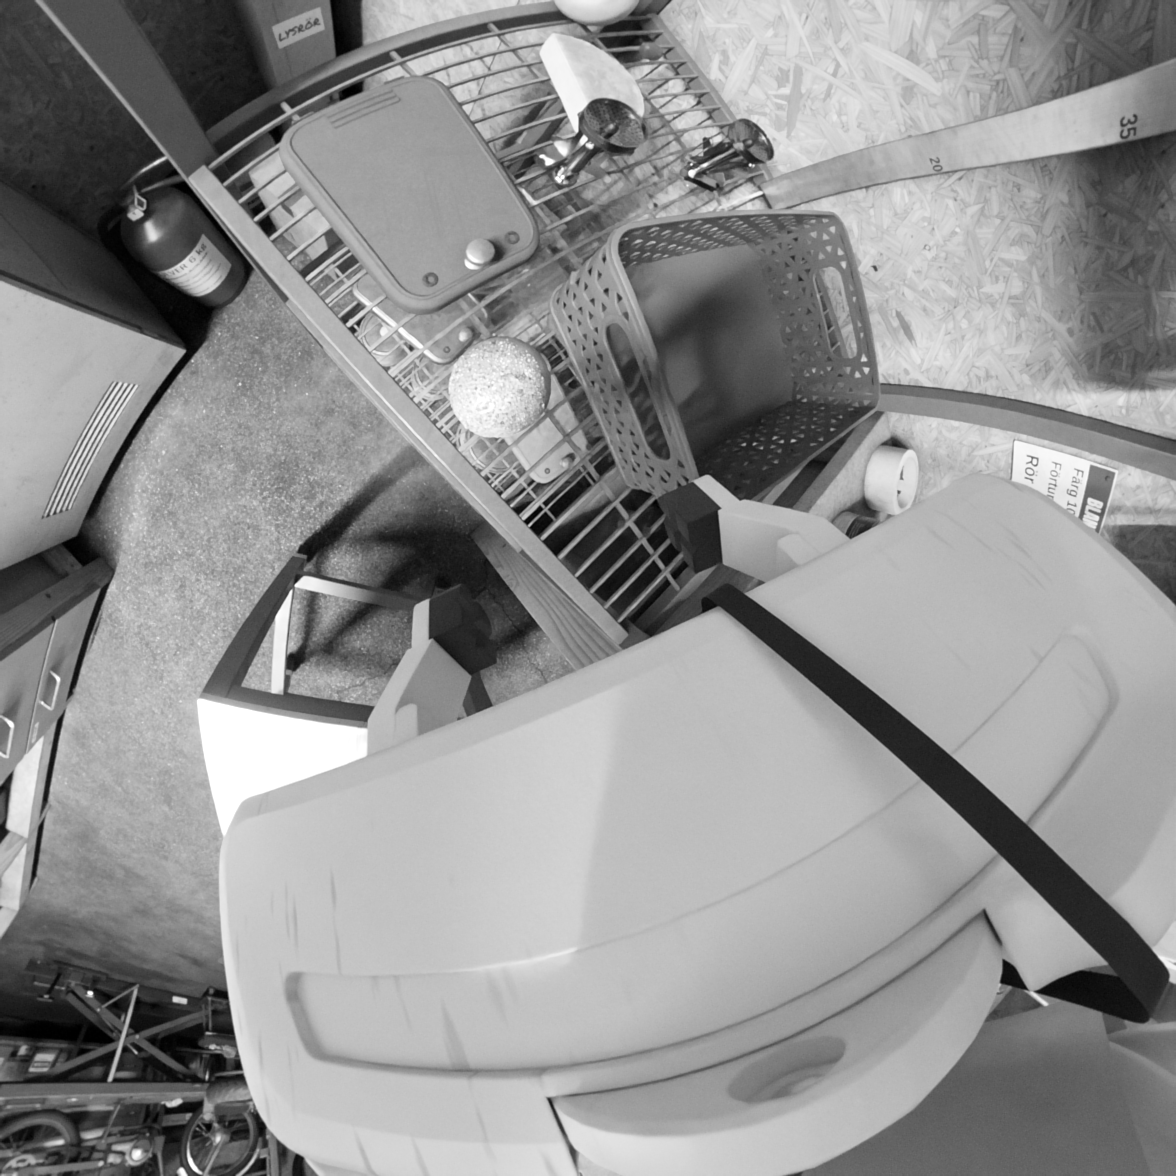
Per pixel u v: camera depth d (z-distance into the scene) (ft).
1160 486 0.483
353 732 1.429
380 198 0.515
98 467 1.349
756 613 0.183
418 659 0.270
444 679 0.291
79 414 0.880
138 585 2.090
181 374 1.815
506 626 4.271
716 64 0.581
